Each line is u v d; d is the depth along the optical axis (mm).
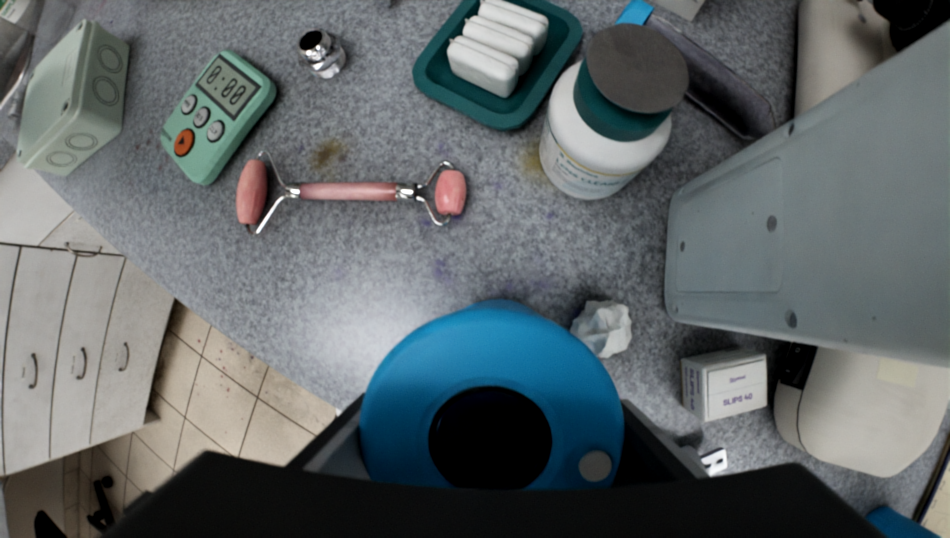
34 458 623
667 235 188
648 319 190
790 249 90
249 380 1175
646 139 131
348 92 211
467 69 182
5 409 524
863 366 126
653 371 189
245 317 212
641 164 138
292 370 208
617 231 193
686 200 167
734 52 189
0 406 508
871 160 58
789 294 90
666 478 58
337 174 209
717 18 190
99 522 1175
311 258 209
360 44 212
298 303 209
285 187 197
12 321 524
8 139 265
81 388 783
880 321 56
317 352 207
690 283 158
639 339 190
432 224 203
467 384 79
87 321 761
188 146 201
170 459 1208
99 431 882
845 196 67
